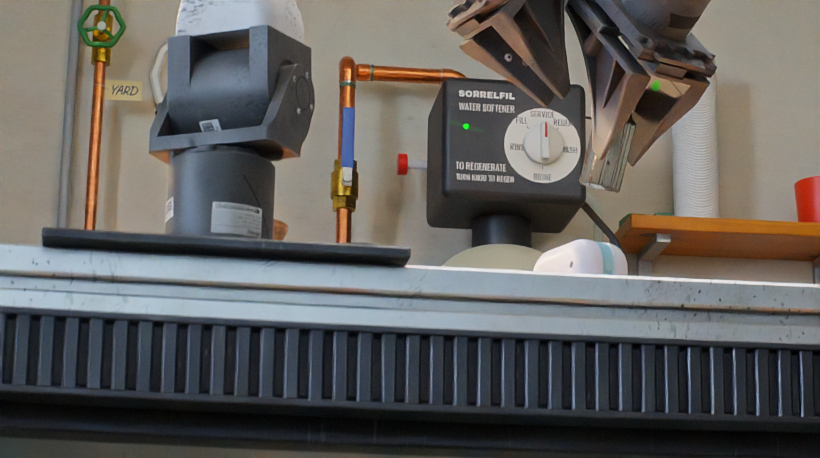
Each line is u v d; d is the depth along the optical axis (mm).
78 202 2853
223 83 1218
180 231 1177
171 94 1227
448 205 2719
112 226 2853
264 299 1121
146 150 2893
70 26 2908
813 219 2943
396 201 2942
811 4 3156
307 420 1098
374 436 1103
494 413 1079
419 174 2960
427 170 2841
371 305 1133
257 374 1062
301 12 2997
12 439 1288
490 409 1079
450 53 3022
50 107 2884
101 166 2874
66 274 1095
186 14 1237
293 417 1096
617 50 1567
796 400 1120
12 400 1052
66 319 1046
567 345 1103
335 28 2999
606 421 1101
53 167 2860
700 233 2878
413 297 1139
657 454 1134
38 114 2878
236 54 1229
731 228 2876
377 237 2921
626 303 1157
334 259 1125
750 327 1168
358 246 1117
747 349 1122
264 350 1063
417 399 1073
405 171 2873
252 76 1213
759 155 3067
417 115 2985
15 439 1288
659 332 1156
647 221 2855
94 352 1044
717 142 2971
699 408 1104
